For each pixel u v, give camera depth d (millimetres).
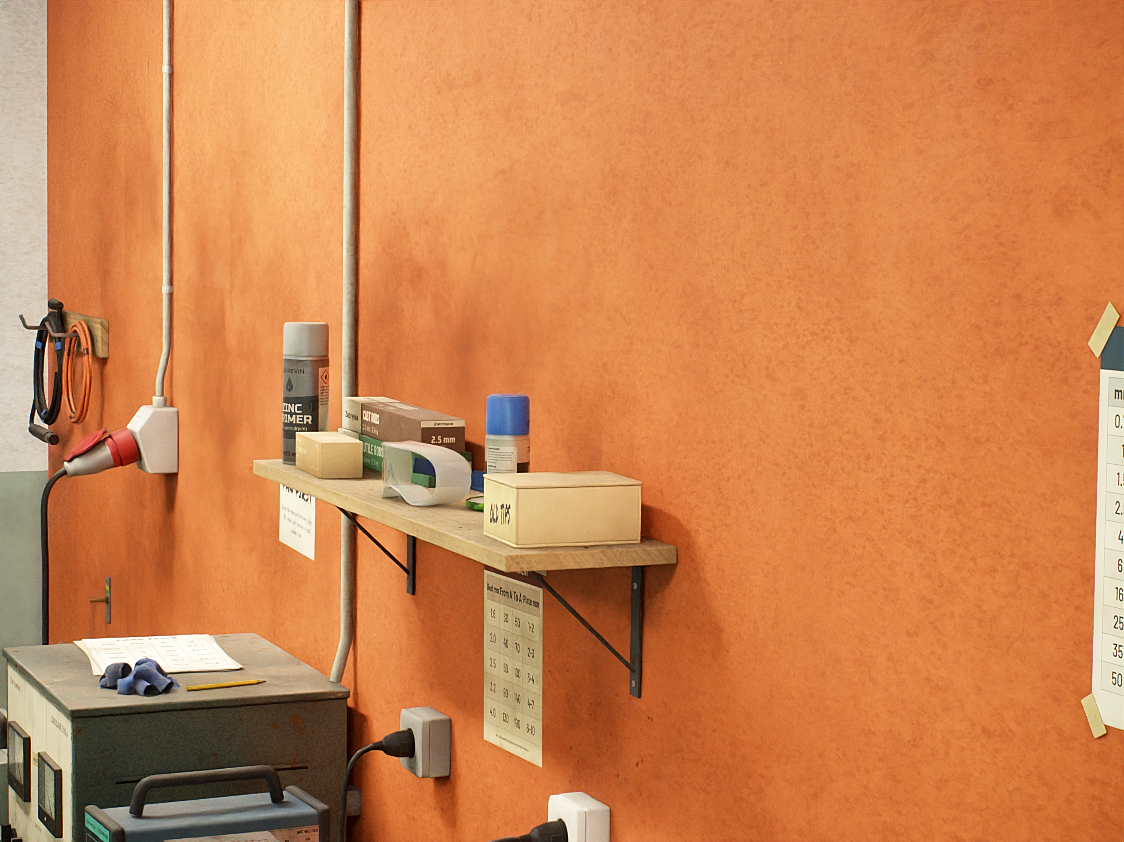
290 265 4090
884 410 2372
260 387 4263
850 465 2433
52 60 5731
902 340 2339
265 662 3972
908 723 2345
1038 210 2130
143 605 5058
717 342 2688
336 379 3884
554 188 3083
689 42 2732
